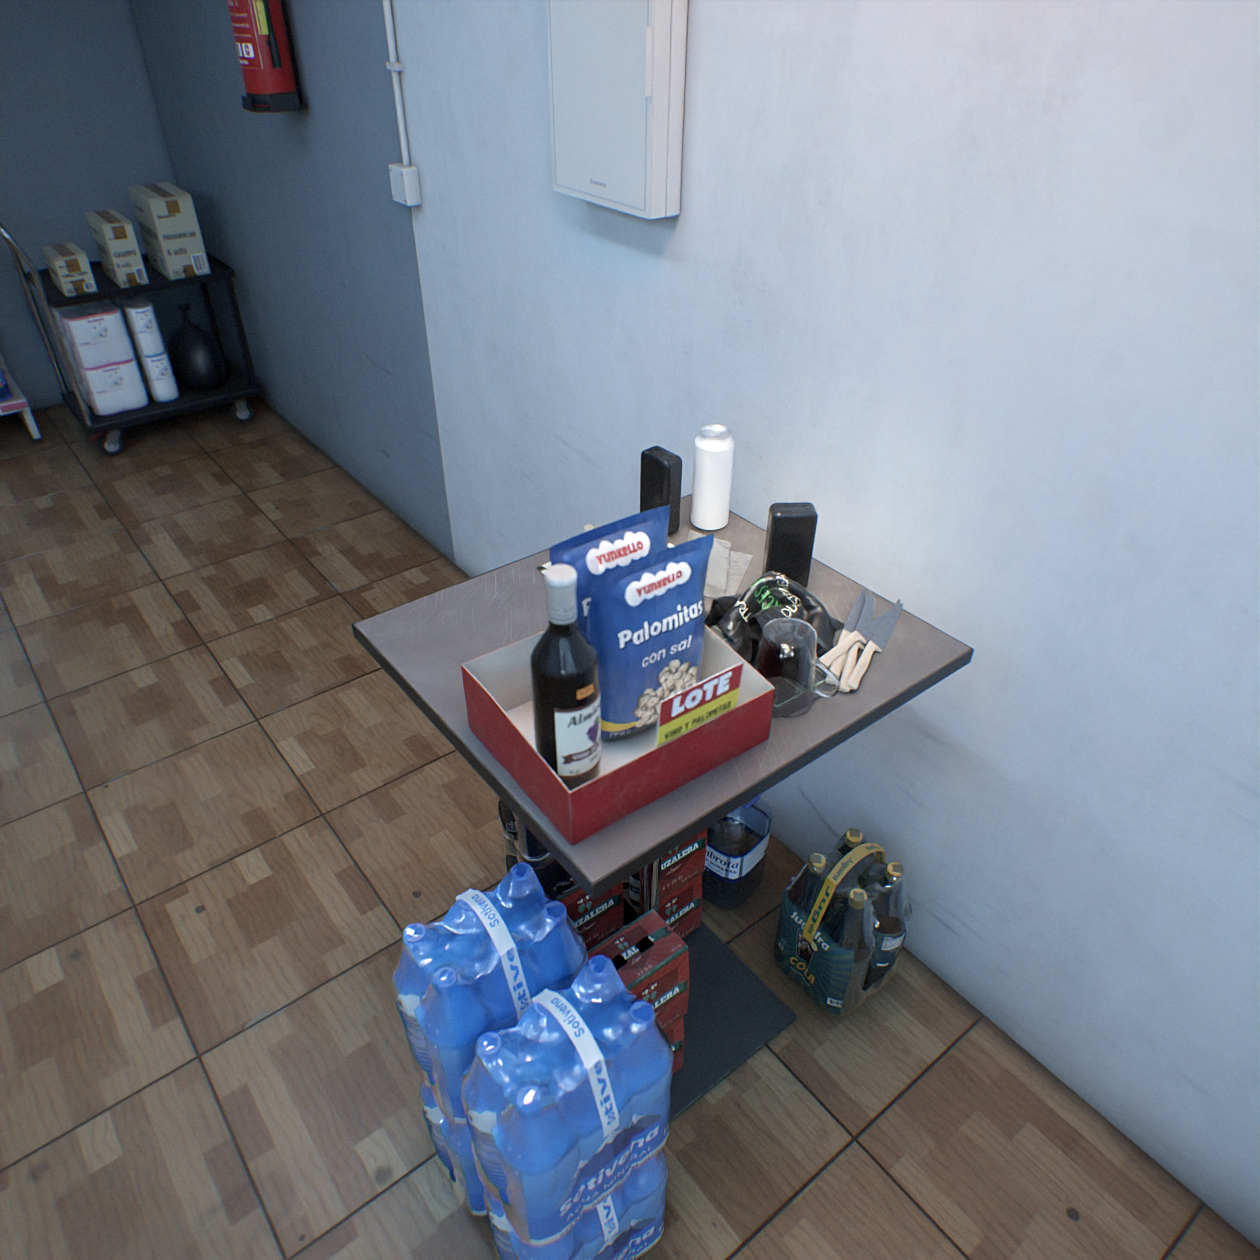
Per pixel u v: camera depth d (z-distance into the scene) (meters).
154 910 2.094
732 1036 1.852
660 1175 1.426
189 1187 1.630
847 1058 1.828
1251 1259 1.553
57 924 2.063
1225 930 1.393
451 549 3.247
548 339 2.265
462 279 2.490
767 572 1.341
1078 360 1.252
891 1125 1.725
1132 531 1.280
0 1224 1.581
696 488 1.556
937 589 1.590
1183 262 1.108
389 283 2.855
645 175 1.672
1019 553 1.435
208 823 2.302
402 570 3.236
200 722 2.599
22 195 3.910
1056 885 1.622
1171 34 1.034
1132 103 1.089
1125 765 1.424
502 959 1.272
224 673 2.777
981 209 1.281
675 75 1.597
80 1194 1.619
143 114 4.035
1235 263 1.066
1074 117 1.144
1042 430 1.330
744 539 1.575
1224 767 1.300
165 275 3.830
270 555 3.309
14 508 3.567
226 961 1.991
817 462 1.703
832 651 1.278
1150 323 1.162
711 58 1.555
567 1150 1.173
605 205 1.791
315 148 2.920
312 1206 1.607
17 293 4.062
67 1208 1.601
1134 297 1.166
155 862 2.204
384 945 2.026
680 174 1.701
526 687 1.215
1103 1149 1.693
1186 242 1.098
